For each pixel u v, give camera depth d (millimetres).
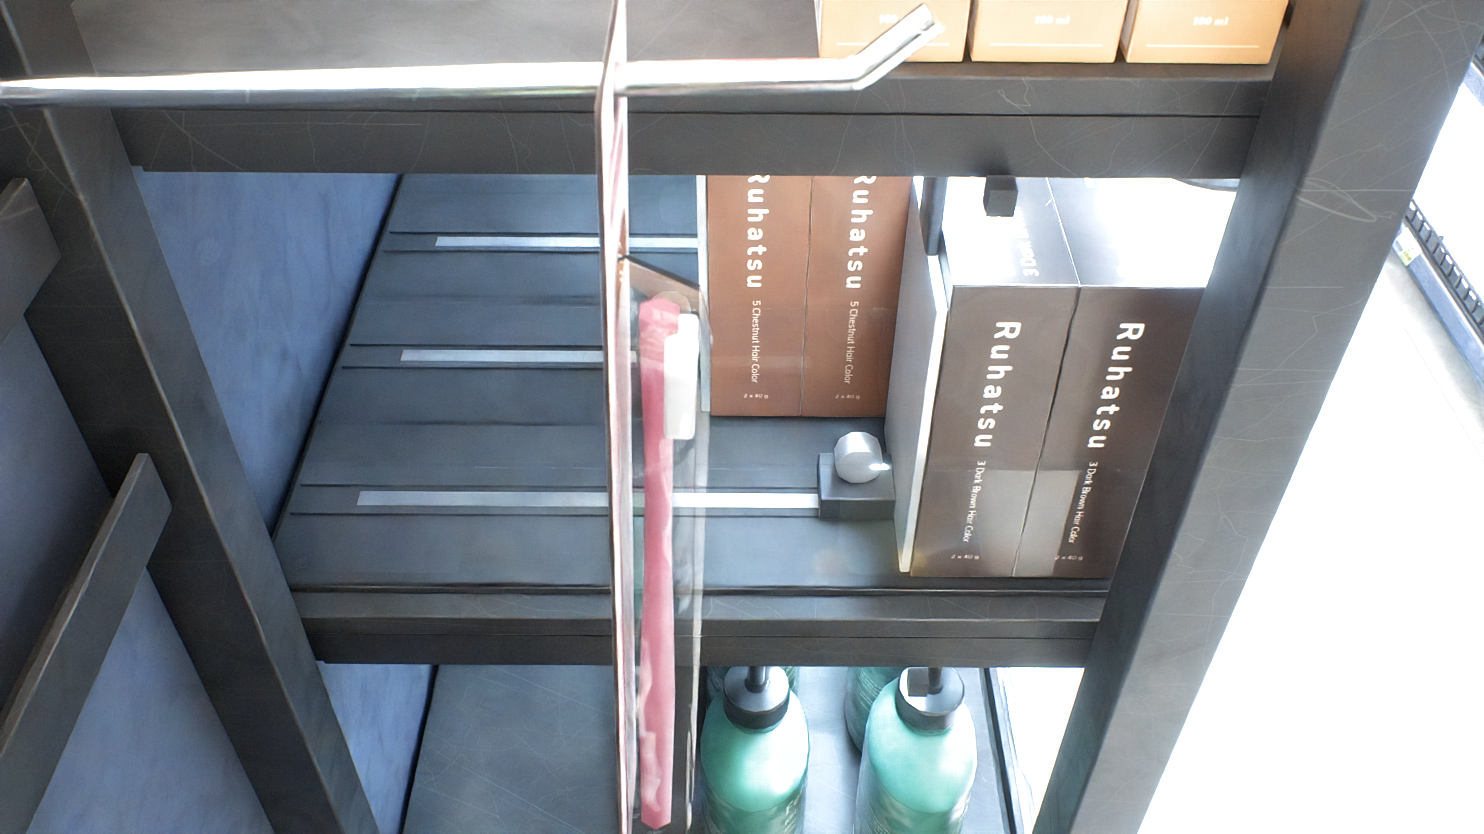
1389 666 1716
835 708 826
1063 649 528
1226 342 378
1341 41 307
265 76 182
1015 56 355
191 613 458
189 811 475
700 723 817
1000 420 463
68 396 386
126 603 383
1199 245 2419
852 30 349
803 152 367
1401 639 1749
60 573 384
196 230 478
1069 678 1698
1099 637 509
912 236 492
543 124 361
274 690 490
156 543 432
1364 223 338
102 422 393
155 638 446
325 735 538
